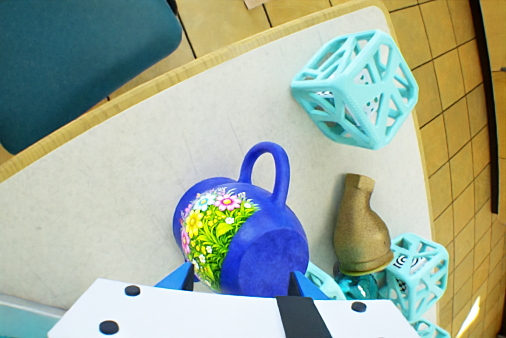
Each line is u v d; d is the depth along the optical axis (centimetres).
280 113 35.2
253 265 22.5
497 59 160.5
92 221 28.8
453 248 201.1
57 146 26.2
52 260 27.6
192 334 8.9
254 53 32.6
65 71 50.0
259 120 34.3
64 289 28.5
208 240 23.9
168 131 30.4
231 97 32.5
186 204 30.7
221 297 11.3
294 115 36.0
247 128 33.8
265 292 23.4
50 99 49.8
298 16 116.3
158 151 30.4
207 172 32.9
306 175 38.2
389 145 43.5
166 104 29.8
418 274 38.7
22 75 46.8
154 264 32.2
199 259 24.5
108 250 29.9
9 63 45.4
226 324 9.6
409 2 140.8
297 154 37.1
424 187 49.3
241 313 10.4
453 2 157.4
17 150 49.0
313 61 34.5
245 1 105.3
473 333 268.0
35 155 25.5
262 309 10.7
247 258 22.2
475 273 232.2
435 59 155.9
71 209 27.7
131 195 30.0
